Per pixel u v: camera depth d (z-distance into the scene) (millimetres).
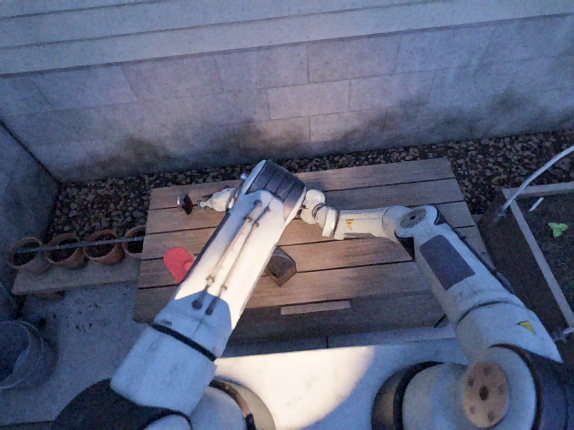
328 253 1244
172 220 1358
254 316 1295
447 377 467
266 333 1487
